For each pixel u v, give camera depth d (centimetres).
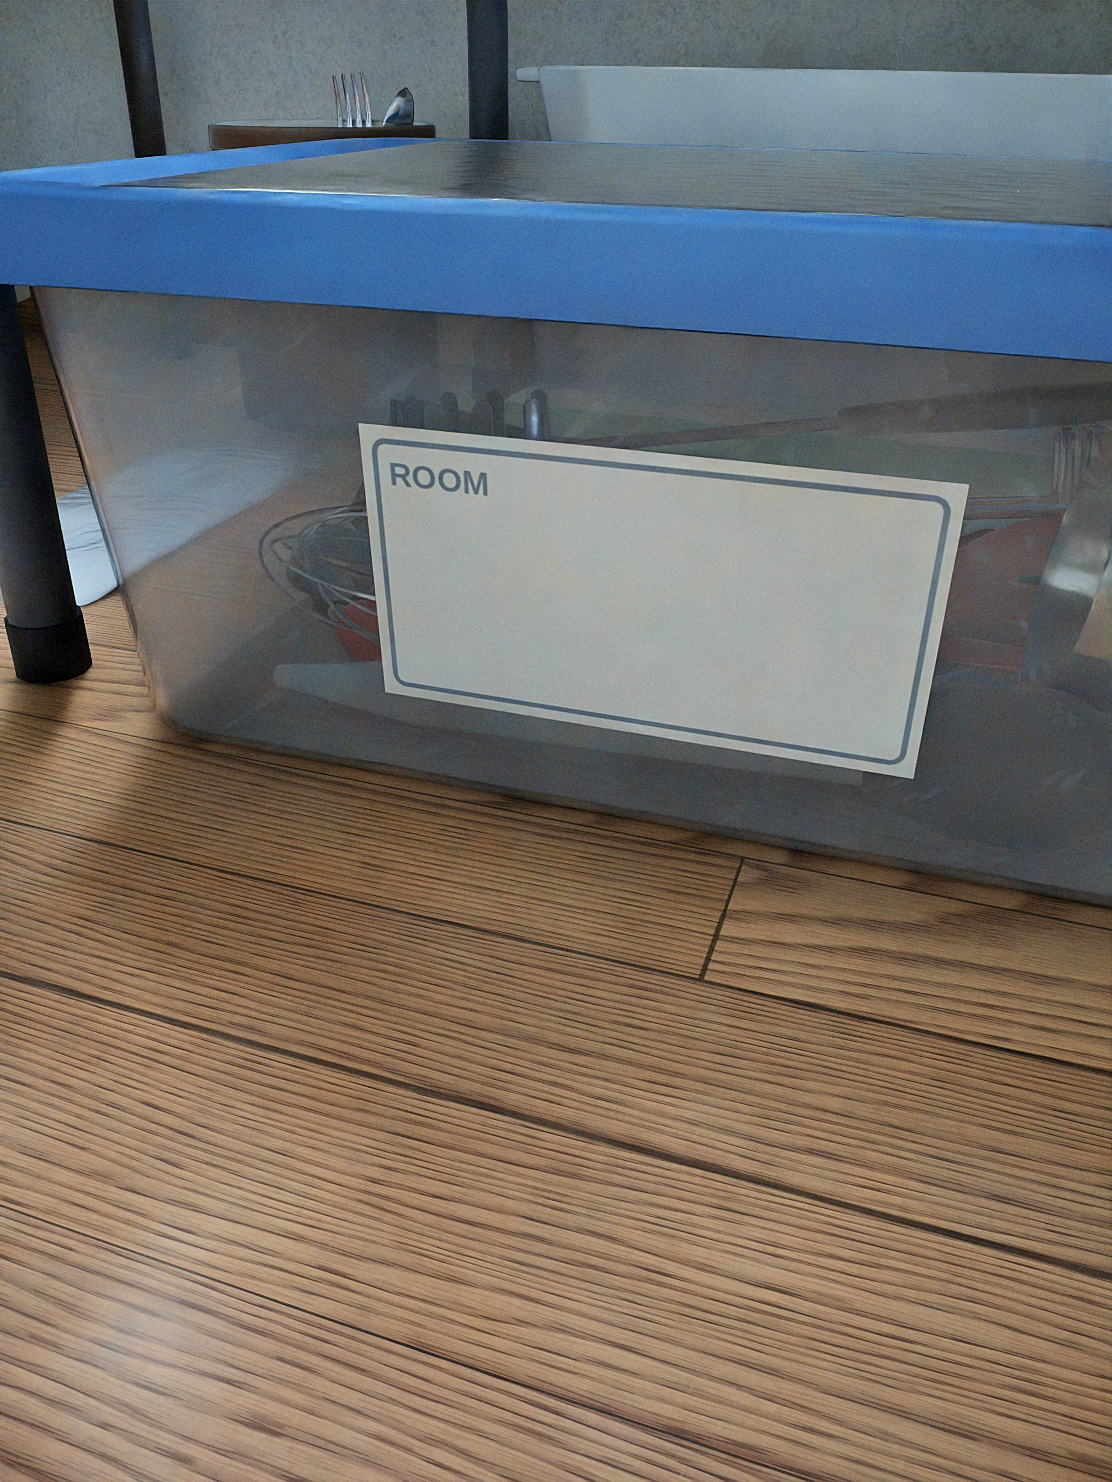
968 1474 19.2
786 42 74.8
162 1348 21.0
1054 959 30.6
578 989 29.4
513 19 79.3
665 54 77.3
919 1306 21.9
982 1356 21.0
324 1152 24.9
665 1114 25.9
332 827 35.6
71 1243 22.9
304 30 84.0
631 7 76.7
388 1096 26.3
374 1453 19.4
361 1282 22.2
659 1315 21.7
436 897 32.6
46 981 29.4
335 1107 26.0
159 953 30.4
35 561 41.6
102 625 48.2
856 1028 28.3
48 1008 28.6
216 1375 20.6
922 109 52.5
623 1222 23.5
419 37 81.7
